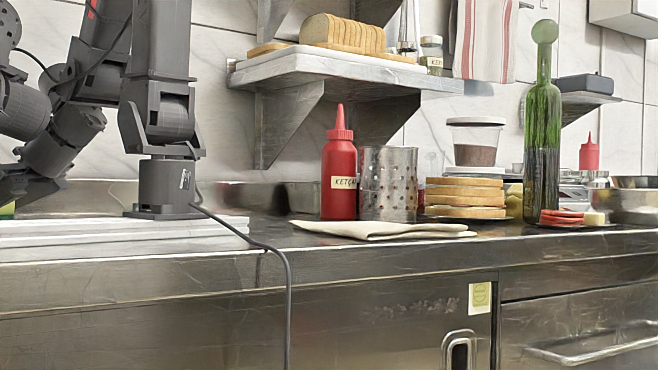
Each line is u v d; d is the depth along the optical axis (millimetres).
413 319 728
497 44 1521
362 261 638
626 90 1997
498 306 810
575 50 1830
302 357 638
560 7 1782
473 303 787
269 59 1045
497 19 1523
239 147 1195
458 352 796
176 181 647
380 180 965
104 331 521
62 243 563
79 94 758
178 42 671
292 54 975
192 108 683
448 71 1523
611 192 1070
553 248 828
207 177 1157
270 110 1187
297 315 633
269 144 1189
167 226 641
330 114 1318
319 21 1177
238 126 1192
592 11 1838
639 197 1046
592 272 939
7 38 631
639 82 2043
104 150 1047
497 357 811
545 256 818
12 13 644
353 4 1343
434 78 1135
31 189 874
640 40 2040
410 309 724
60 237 562
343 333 668
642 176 1341
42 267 461
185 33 677
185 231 657
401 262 669
